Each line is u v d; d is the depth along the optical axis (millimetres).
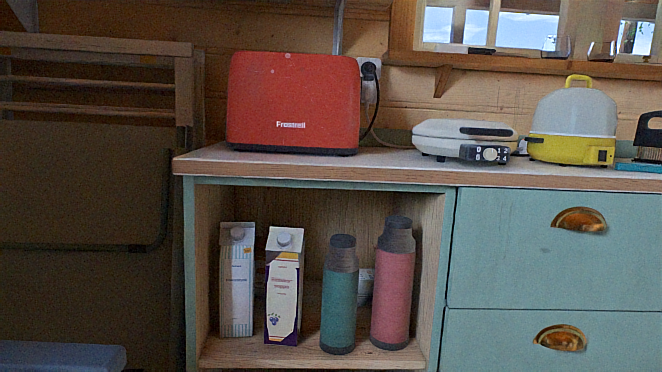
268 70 767
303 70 767
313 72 768
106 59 919
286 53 767
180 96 922
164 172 867
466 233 721
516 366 777
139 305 897
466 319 752
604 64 1026
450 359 765
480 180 695
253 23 1047
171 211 902
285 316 810
